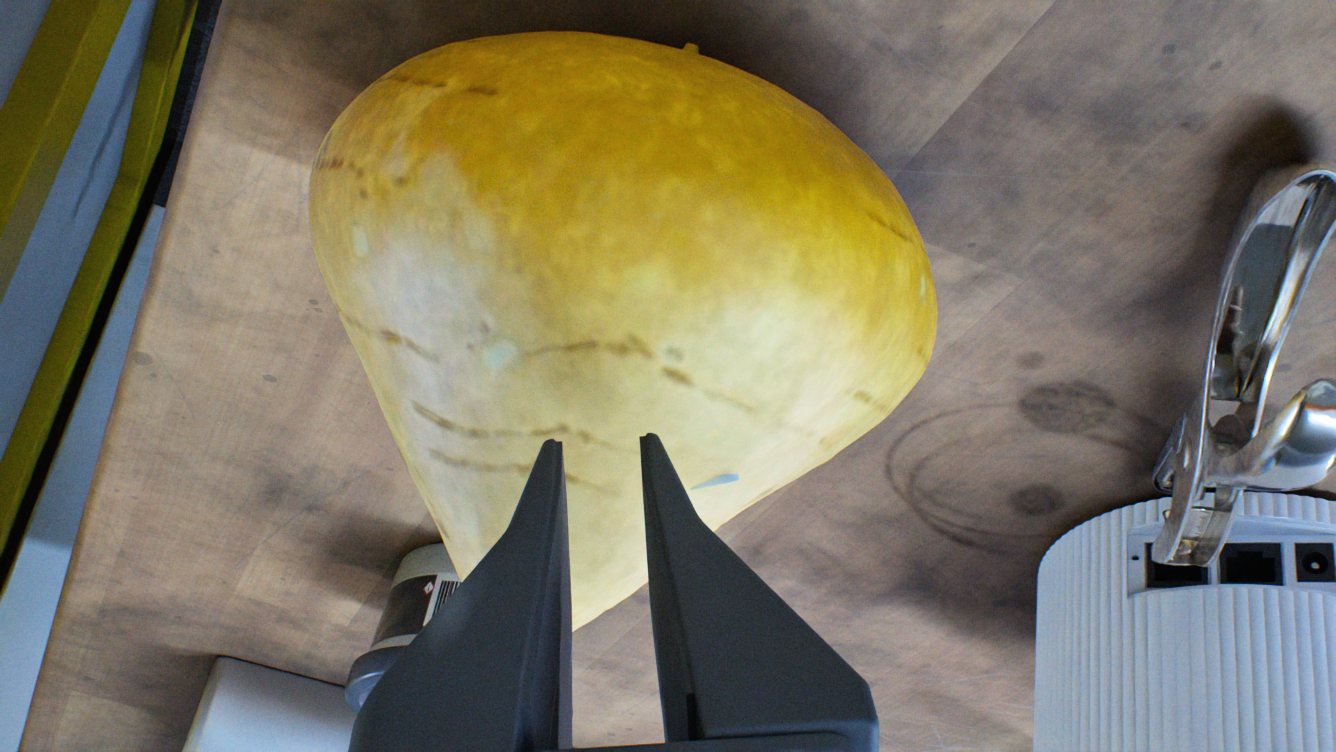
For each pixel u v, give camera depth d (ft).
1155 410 1.367
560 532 0.818
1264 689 1.336
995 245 1.218
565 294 0.881
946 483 1.514
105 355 5.184
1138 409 1.369
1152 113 1.081
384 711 0.663
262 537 1.828
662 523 0.785
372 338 0.978
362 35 1.130
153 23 4.646
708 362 0.895
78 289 5.036
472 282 0.899
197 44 5.197
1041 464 1.463
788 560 1.689
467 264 0.897
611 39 0.975
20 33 2.596
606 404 0.913
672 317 0.879
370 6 1.105
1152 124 1.090
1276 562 1.420
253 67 1.174
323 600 1.950
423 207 0.903
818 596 1.748
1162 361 1.308
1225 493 1.266
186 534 1.851
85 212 4.654
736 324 0.883
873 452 1.488
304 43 1.145
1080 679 1.442
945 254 1.236
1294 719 1.319
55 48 2.744
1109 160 1.124
